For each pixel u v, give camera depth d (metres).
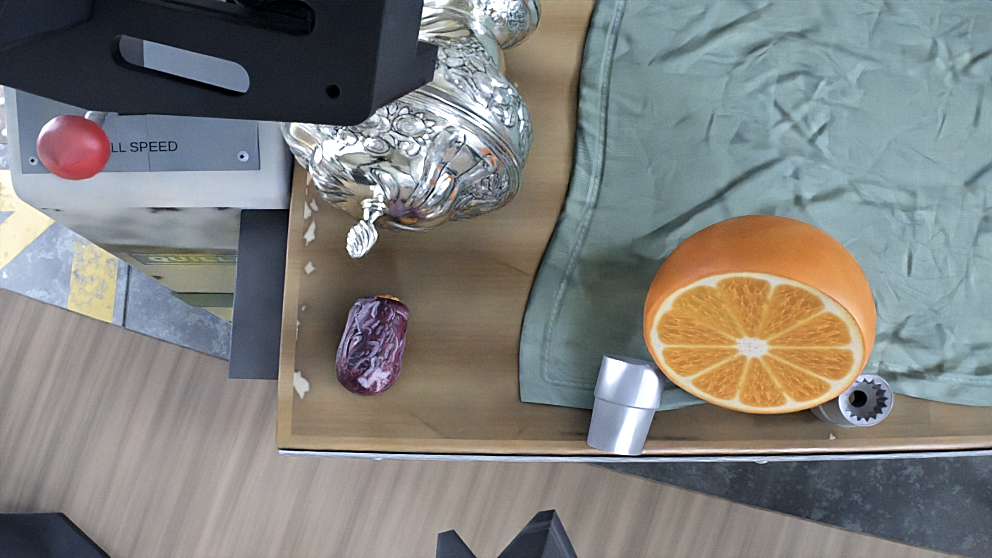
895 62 0.529
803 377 0.429
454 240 0.511
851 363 0.415
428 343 0.499
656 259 0.504
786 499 1.364
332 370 0.497
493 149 0.429
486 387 0.493
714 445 0.482
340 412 0.492
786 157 0.516
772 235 0.407
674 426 0.485
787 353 0.422
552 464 0.542
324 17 0.165
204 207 0.540
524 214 0.514
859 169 0.514
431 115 0.414
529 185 0.517
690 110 0.524
